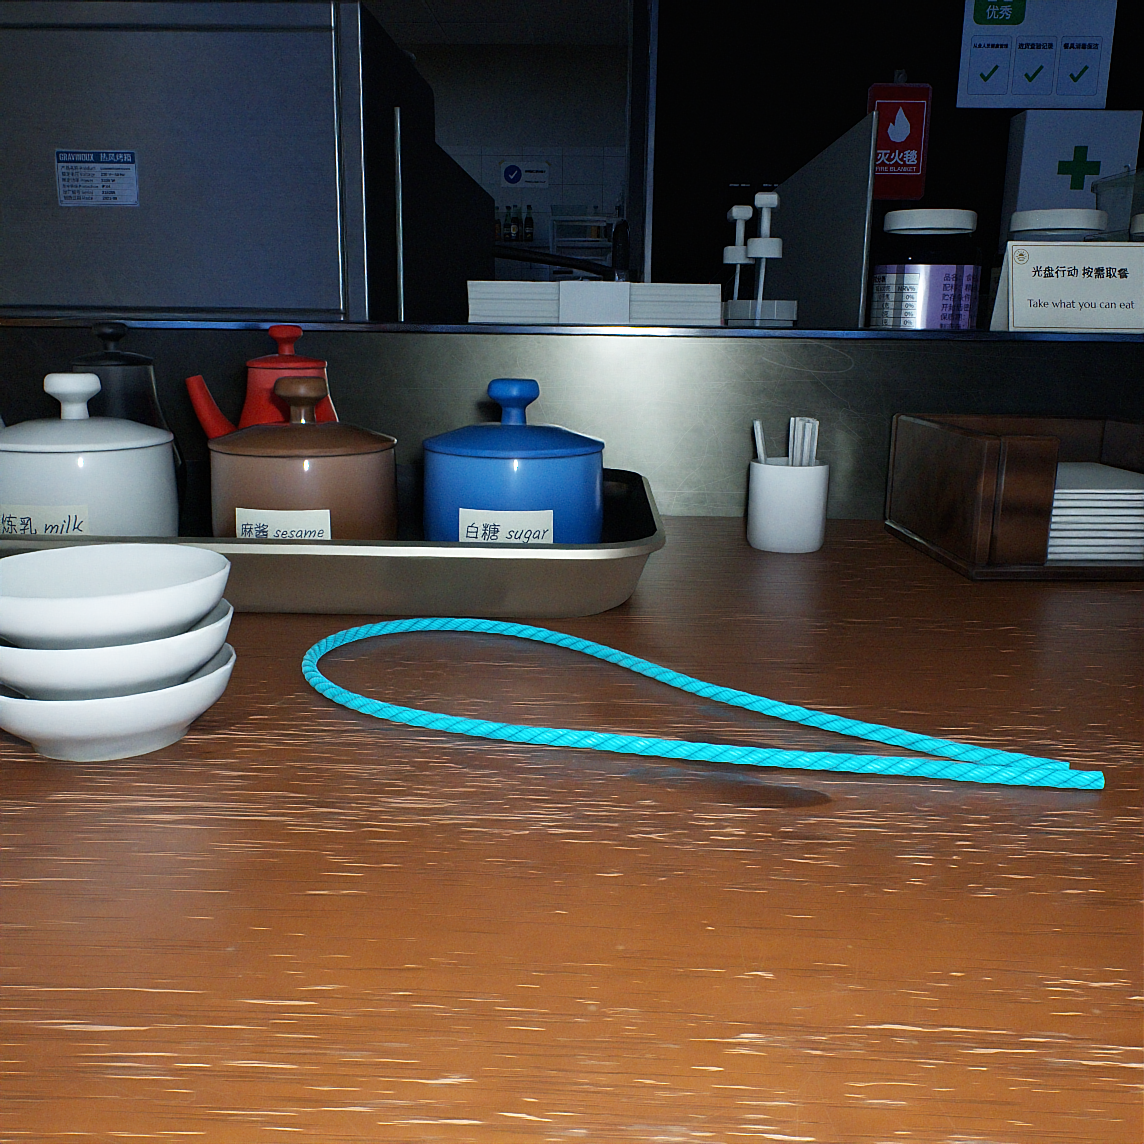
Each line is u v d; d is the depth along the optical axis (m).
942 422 0.614
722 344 0.710
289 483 0.476
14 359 0.730
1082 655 0.438
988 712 0.373
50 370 0.731
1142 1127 0.181
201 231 0.960
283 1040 0.200
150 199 0.956
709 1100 0.186
